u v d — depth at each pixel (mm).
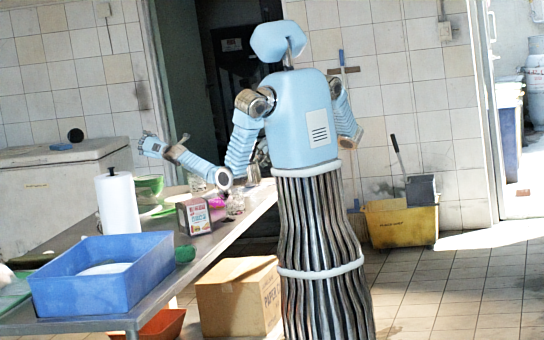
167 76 7208
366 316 4039
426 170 6757
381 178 6840
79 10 7101
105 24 7077
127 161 7032
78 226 4547
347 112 4222
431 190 6336
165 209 4657
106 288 3192
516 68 10146
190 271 3607
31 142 7397
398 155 6339
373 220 6412
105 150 6714
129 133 7202
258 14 10655
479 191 6703
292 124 3880
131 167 7086
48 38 7199
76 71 7200
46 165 6694
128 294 3216
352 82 6753
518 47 10105
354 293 4013
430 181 6551
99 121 7238
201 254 3790
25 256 3950
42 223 6787
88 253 3690
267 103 3866
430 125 6689
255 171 4857
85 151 6610
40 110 7328
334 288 3969
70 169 6658
